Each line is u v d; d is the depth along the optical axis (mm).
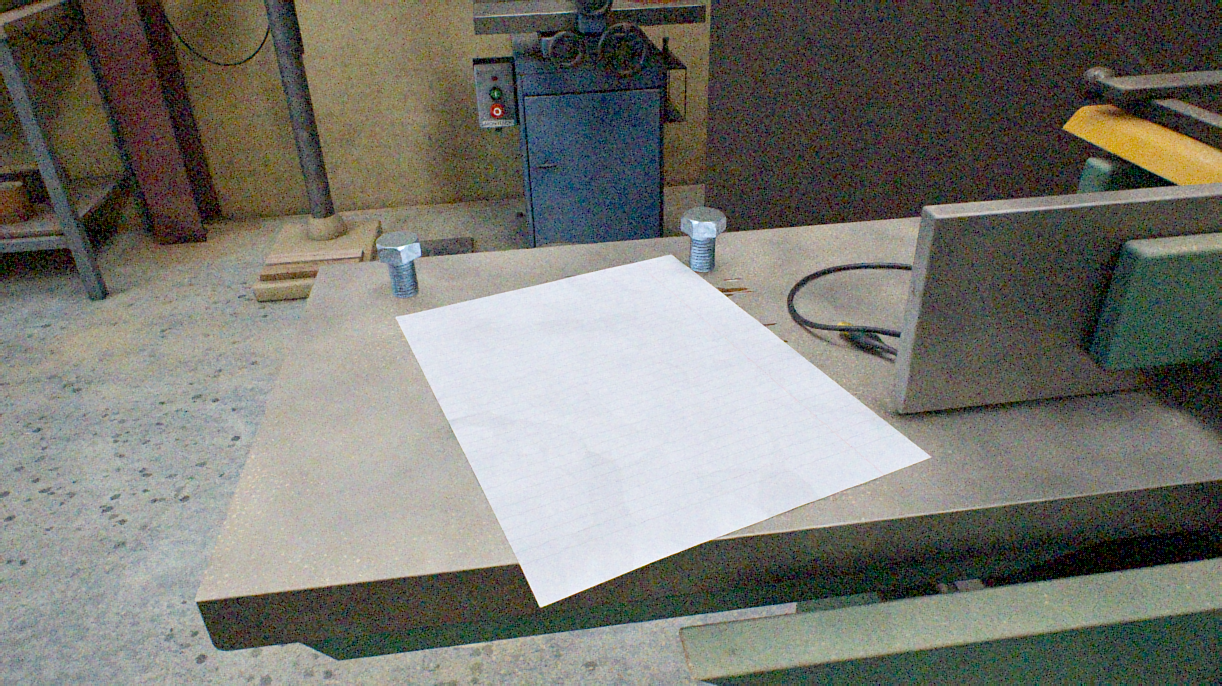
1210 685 420
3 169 2586
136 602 1468
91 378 2106
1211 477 411
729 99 1582
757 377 497
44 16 2276
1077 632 383
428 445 451
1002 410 464
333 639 389
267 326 2312
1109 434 443
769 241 666
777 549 393
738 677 366
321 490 422
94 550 1582
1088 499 405
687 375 501
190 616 1438
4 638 1408
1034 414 460
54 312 2419
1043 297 427
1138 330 423
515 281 618
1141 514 416
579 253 657
